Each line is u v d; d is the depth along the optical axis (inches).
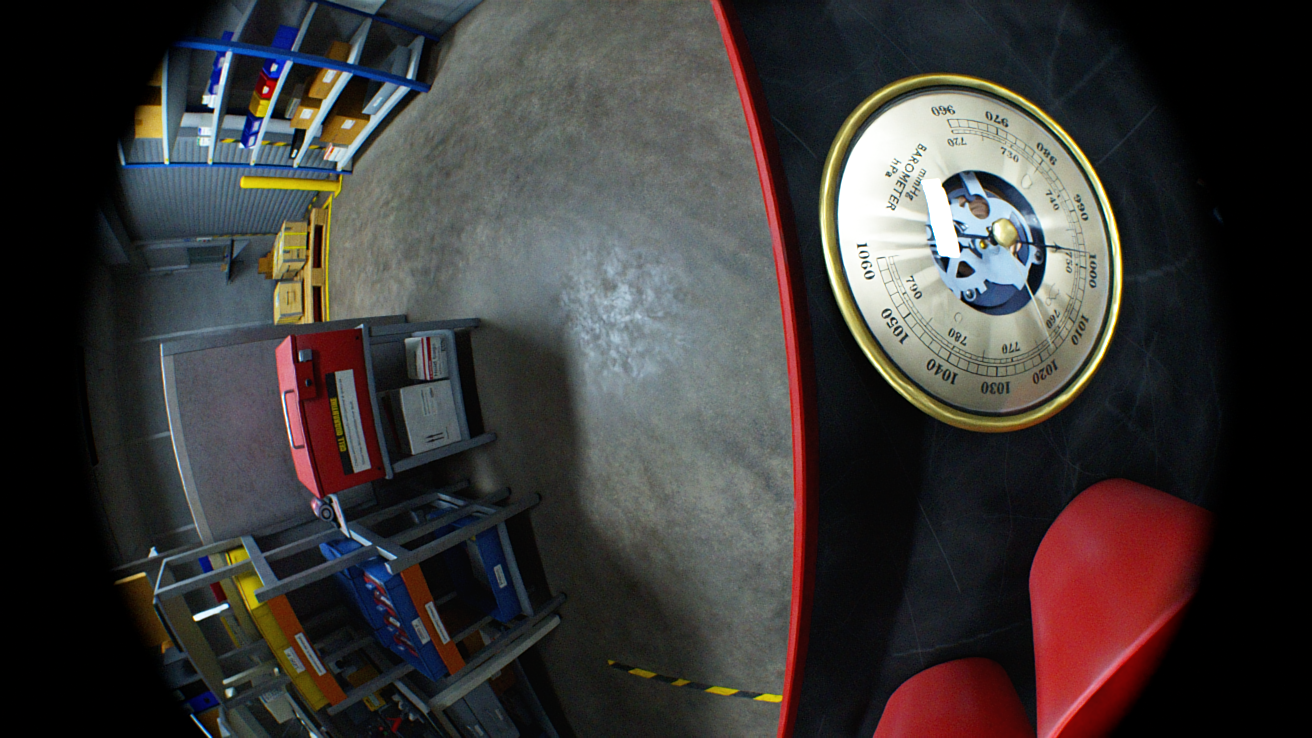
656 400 44.57
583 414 49.41
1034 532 4.28
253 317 140.89
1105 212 2.47
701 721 49.09
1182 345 2.24
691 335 41.75
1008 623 4.43
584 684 60.49
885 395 5.59
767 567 40.97
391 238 68.57
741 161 36.60
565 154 45.96
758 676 43.12
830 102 5.19
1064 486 3.97
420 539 53.32
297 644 22.51
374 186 72.69
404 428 46.91
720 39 34.58
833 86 5.09
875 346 4.58
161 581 13.75
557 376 50.53
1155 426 2.74
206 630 72.87
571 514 52.97
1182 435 2.27
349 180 81.94
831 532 6.21
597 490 50.15
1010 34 3.02
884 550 5.77
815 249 5.81
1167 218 2.08
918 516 5.45
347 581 36.39
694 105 37.64
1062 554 3.22
